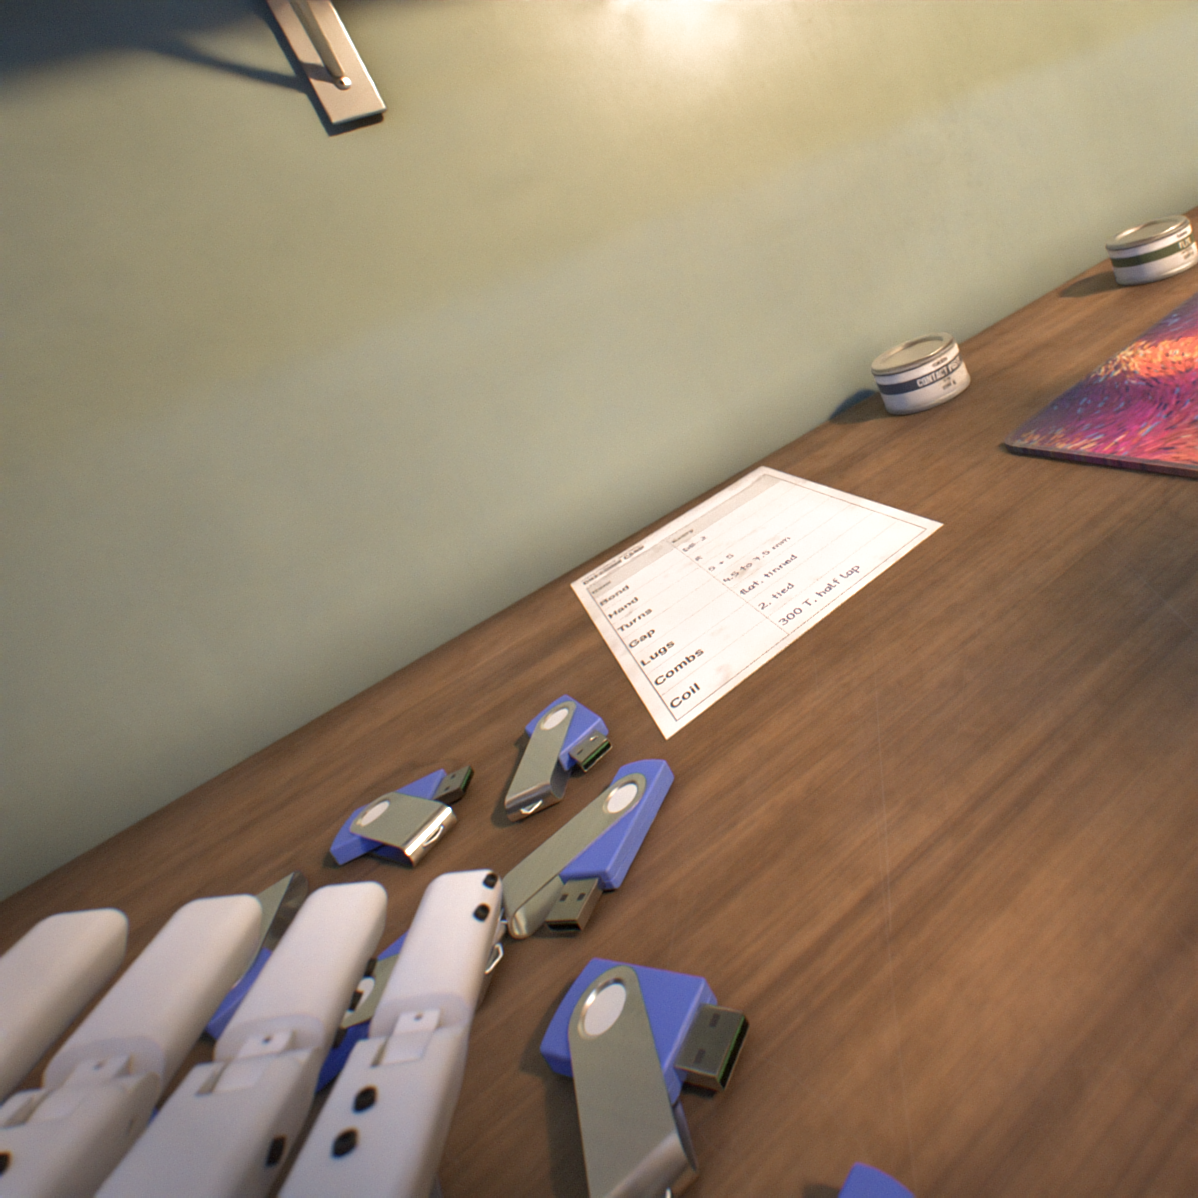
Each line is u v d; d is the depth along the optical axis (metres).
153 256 0.382
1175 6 0.745
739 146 0.530
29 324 0.361
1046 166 0.666
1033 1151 0.121
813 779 0.218
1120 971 0.140
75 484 0.369
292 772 0.357
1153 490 0.291
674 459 0.510
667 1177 0.131
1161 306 0.497
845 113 0.570
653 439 0.503
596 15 0.484
